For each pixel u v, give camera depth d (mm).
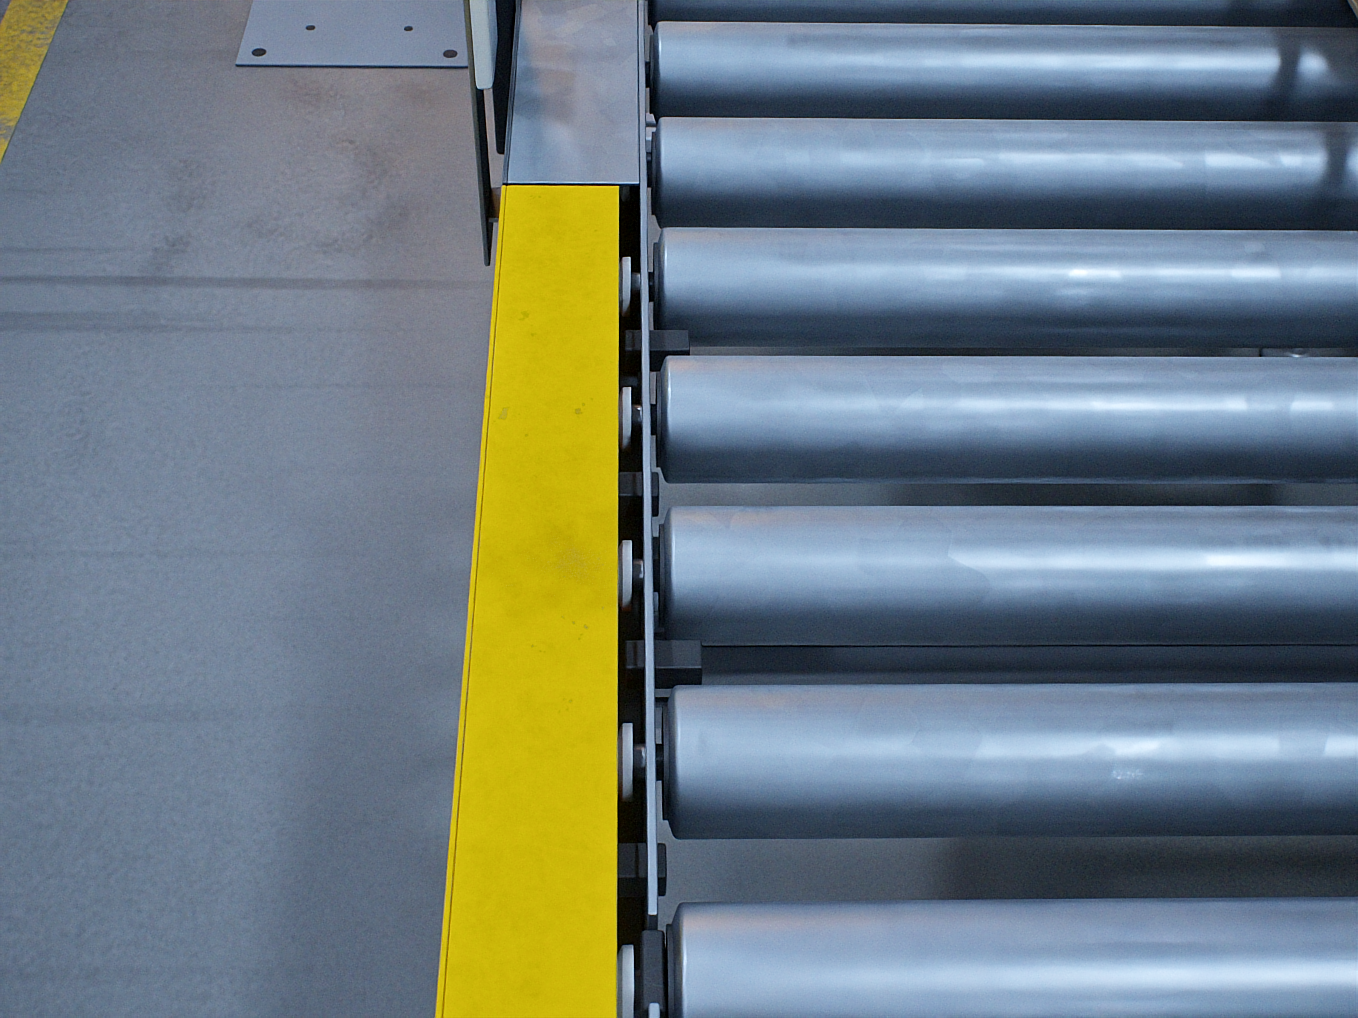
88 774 1333
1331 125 726
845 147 710
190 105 1951
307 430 1598
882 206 716
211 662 1410
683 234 665
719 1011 450
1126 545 560
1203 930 464
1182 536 562
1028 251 663
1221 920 467
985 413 607
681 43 759
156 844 1292
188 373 1647
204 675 1401
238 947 1236
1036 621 561
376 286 1742
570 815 489
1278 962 458
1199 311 665
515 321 634
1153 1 819
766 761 502
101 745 1352
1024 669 704
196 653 1416
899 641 570
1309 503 1564
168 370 1649
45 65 1999
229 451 1577
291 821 1309
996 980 454
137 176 1858
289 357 1666
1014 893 1281
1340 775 507
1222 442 612
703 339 670
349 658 1417
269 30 2054
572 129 718
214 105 1952
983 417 607
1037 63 763
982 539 559
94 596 1455
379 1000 1210
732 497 1552
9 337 1676
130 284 1735
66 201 1825
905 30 768
